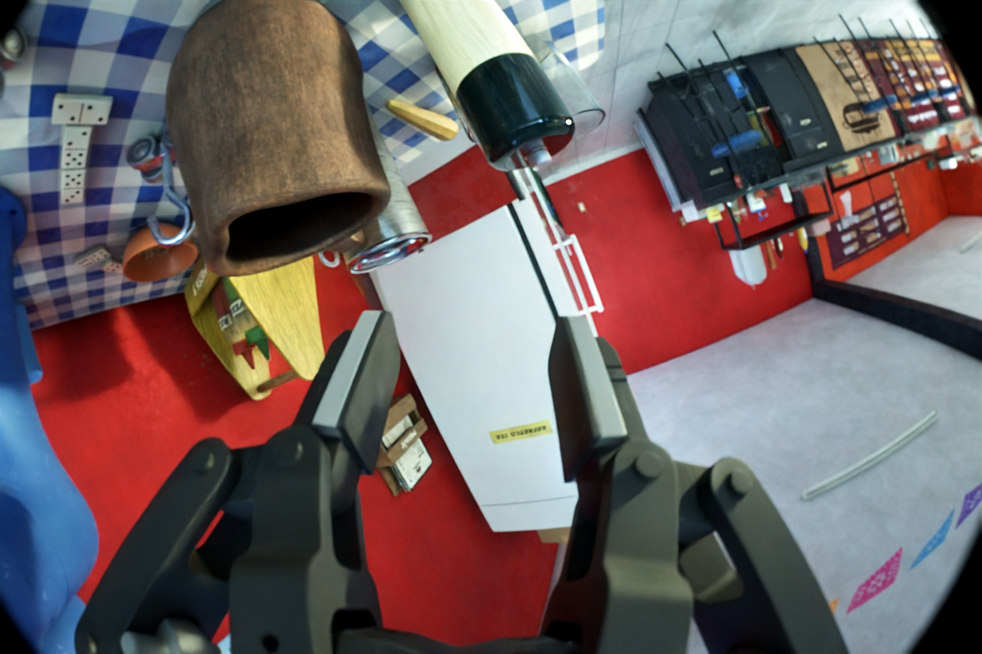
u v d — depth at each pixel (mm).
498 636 855
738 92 1358
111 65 64
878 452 670
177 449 365
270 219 174
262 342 405
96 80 62
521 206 741
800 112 1133
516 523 993
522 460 916
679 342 3382
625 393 61
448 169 713
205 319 463
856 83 737
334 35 109
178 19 75
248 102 86
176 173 201
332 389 57
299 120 99
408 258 888
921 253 1262
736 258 2040
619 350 3640
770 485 1171
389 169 254
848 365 1391
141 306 370
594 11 210
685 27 961
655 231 3214
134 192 177
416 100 302
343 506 52
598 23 231
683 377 2929
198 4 75
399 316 947
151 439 327
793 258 2640
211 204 84
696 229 3044
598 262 3503
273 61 88
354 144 119
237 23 75
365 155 125
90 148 98
